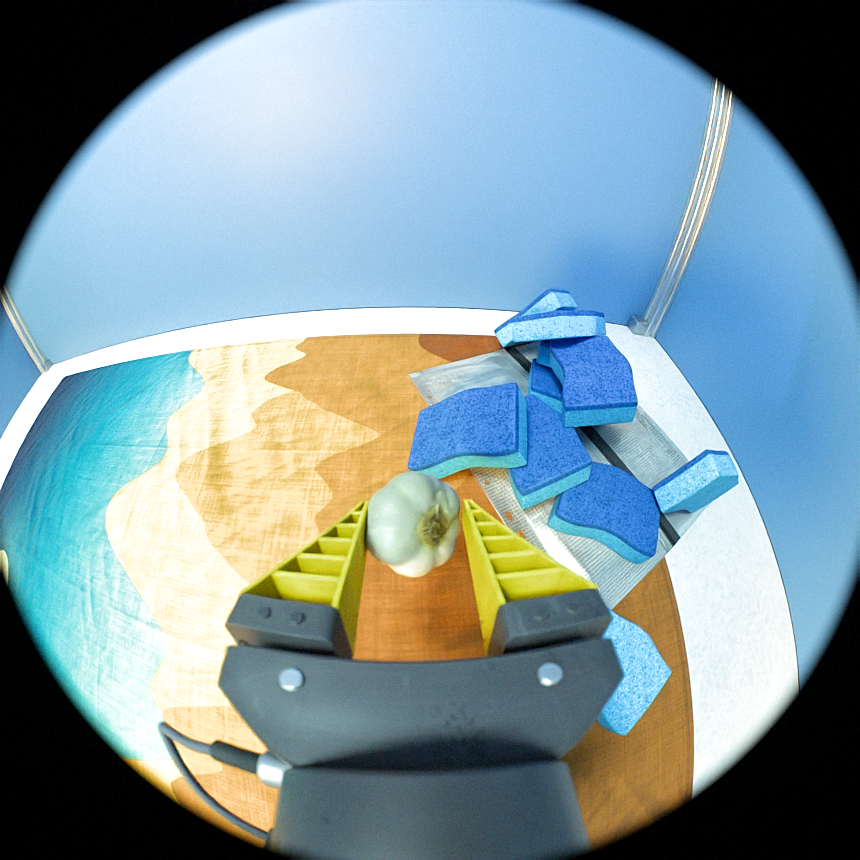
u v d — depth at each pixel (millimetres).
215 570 211
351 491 273
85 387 355
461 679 53
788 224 143
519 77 201
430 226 379
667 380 408
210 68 128
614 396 225
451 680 53
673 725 124
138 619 163
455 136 276
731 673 139
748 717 96
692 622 186
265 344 412
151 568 198
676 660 165
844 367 116
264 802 86
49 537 174
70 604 139
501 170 312
